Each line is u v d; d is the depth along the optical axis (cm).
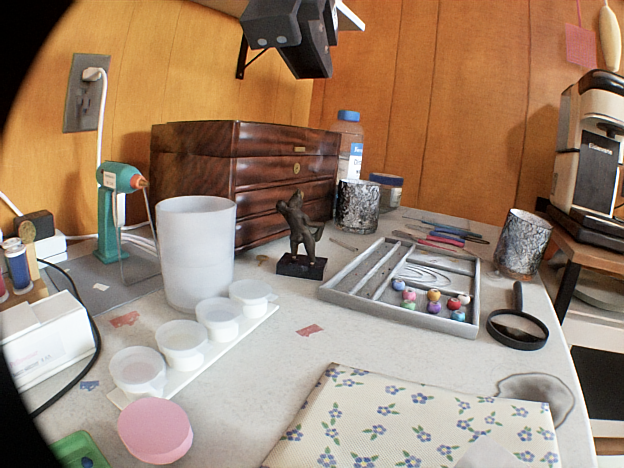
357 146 58.0
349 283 34.3
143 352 18.9
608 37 48.7
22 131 22.4
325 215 55.8
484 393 19.7
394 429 16.4
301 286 33.4
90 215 37.2
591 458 12.4
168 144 36.5
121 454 10.6
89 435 9.9
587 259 36.6
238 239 36.7
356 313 29.4
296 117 85.2
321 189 52.5
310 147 46.5
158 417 12.6
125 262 31.3
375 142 85.7
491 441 11.2
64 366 14.1
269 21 12.2
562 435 14.9
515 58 66.2
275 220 42.8
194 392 16.8
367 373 21.1
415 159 82.8
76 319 15.3
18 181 23.7
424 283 36.4
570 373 21.4
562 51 60.3
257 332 24.4
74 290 22.4
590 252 37.8
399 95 80.2
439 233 57.9
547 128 67.7
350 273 36.9
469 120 75.2
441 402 18.6
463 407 18.2
